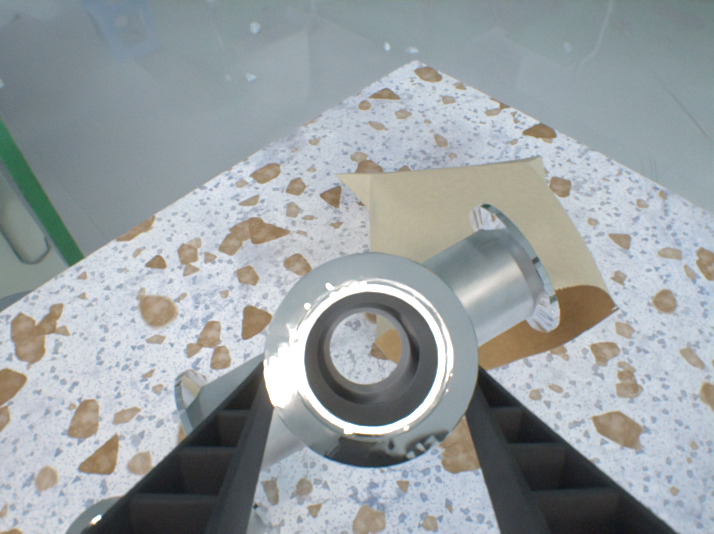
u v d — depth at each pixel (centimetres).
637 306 46.5
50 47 247.4
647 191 55.5
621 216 53.3
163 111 211.2
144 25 256.9
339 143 60.9
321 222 53.3
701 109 208.5
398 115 64.0
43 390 42.4
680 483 36.9
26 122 209.9
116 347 44.9
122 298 48.0
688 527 35.0
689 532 34.8
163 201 179.4
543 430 11.9
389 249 44.4
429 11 259.1
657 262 49.5
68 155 195.9
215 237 52.4
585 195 55.2
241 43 242.7
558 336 43.7
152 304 47.6
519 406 12.9
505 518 10.8
